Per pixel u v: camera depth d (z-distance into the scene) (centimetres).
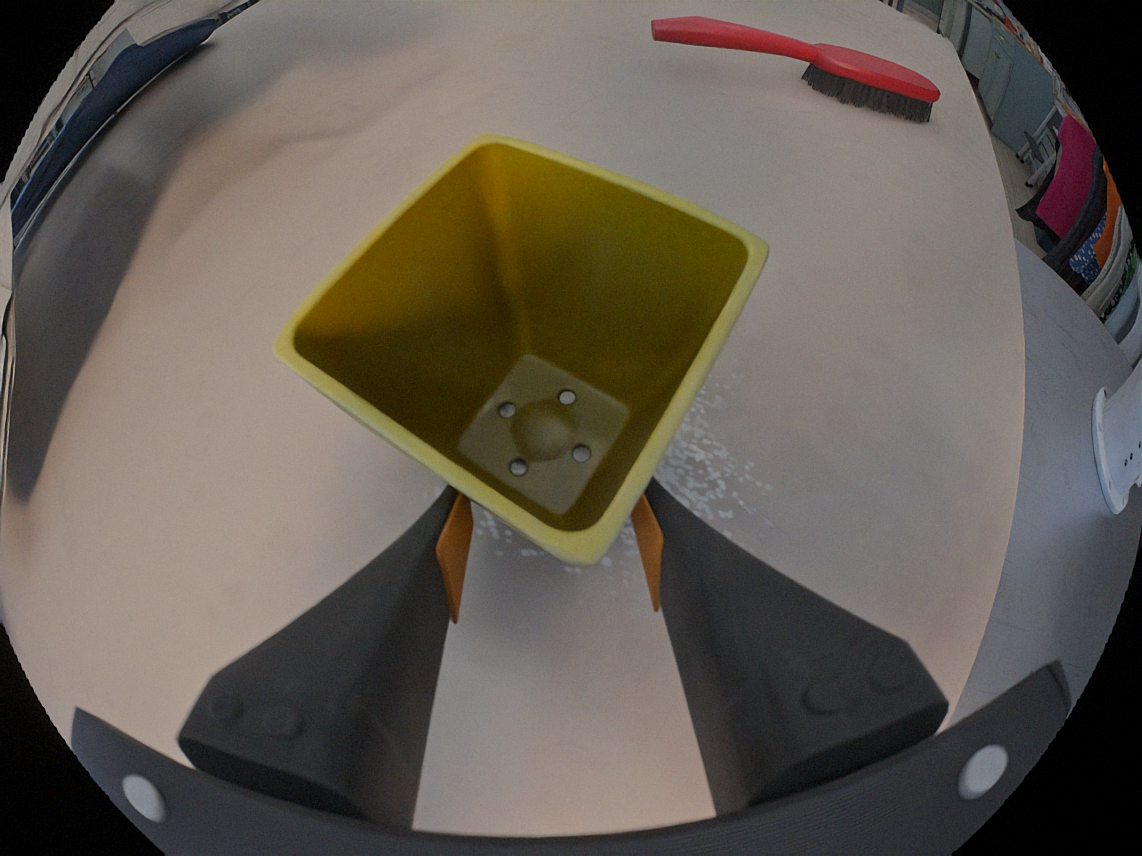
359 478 18.5
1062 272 86.5
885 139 27.0
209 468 18.9
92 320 24.1
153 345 22.3
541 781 13.5
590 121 27.2
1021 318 20.3
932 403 18.5
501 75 30.5
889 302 20.8
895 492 17.0
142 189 30.5
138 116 41.4
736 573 6.5
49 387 22.0
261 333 21.8
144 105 43.2
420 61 32.8
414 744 5.4
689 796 12.9
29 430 20.6
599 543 8.4
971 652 13.6
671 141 26.1
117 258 26.6
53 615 15.0
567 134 26.7
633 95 28.5
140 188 30.7
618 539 17.1
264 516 17.9
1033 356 26.5
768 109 27.9
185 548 17.3
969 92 33.8
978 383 18.7
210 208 27.0
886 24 40.7
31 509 18.0
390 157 26.9
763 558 16.4
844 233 22.8
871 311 20.6
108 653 14.7
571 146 26.2
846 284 21.3
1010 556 20.8
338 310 11.6
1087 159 58.2
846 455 17.8
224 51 45.1
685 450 18.3
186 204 27.8
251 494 18.3
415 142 27.4
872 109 28.8
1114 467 19.4
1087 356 26.2
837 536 16.5
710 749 5.0
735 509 17.3
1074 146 62.4
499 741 14.2
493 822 12.8
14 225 28.8
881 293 21.1
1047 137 130.3
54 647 14.0
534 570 16.8
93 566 16.7
